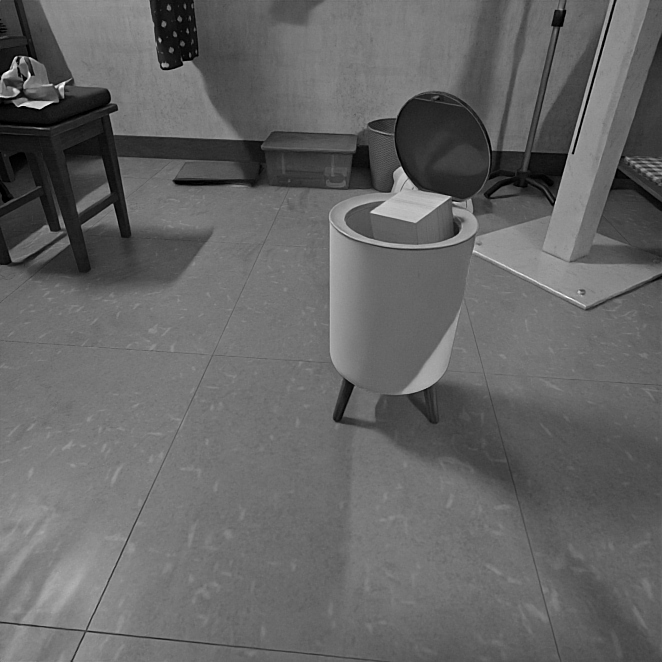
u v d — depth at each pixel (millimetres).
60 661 642
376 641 669
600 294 1422
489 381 1118
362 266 780
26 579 729
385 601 713
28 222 1799
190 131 2410
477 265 1586
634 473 911
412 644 667
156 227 1784
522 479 895
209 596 714
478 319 1327
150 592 717
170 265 1546
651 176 1875
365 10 2086
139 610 696
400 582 736
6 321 1277
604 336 1273
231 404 1041
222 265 1553
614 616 702
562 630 685
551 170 2356
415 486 878
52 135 1258
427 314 811
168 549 772
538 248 1668
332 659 650
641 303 1412
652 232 1833
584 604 715
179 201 2000
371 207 911
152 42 2217
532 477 900
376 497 858
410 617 695
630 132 2251
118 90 2337
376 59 2179
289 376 1119
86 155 2501
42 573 737
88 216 1485
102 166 2358
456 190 867
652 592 731
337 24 2121
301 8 2101
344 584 732
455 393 1082
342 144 2123
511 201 2073
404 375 875
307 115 2327
